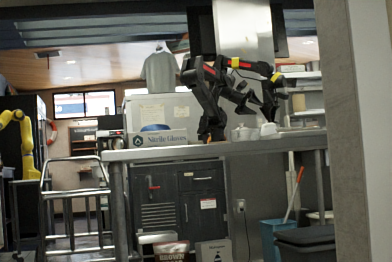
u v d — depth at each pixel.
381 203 0.881
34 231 7.840
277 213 4.741
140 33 6.416
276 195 4.752
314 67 4.934
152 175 4.752
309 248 2.452
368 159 0.883
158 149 2.202
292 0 5.885
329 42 0.985
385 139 0.891
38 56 8.302
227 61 2.803
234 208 4.680
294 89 4.793
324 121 4.924
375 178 0.883
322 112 4.677
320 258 2.485
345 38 0.920
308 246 2.475
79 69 9.810
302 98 4.683
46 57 8.453
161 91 6.822
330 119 1.005
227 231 4.824
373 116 0.891
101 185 6.216
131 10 5.575
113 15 5.580
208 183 4.828
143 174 4.740
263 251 4.429
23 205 7.842
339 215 0.989
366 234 0.887
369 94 0.892
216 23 4.848
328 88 1.004
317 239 2.462
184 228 4.761
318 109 4.827
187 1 5.683
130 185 4.892
